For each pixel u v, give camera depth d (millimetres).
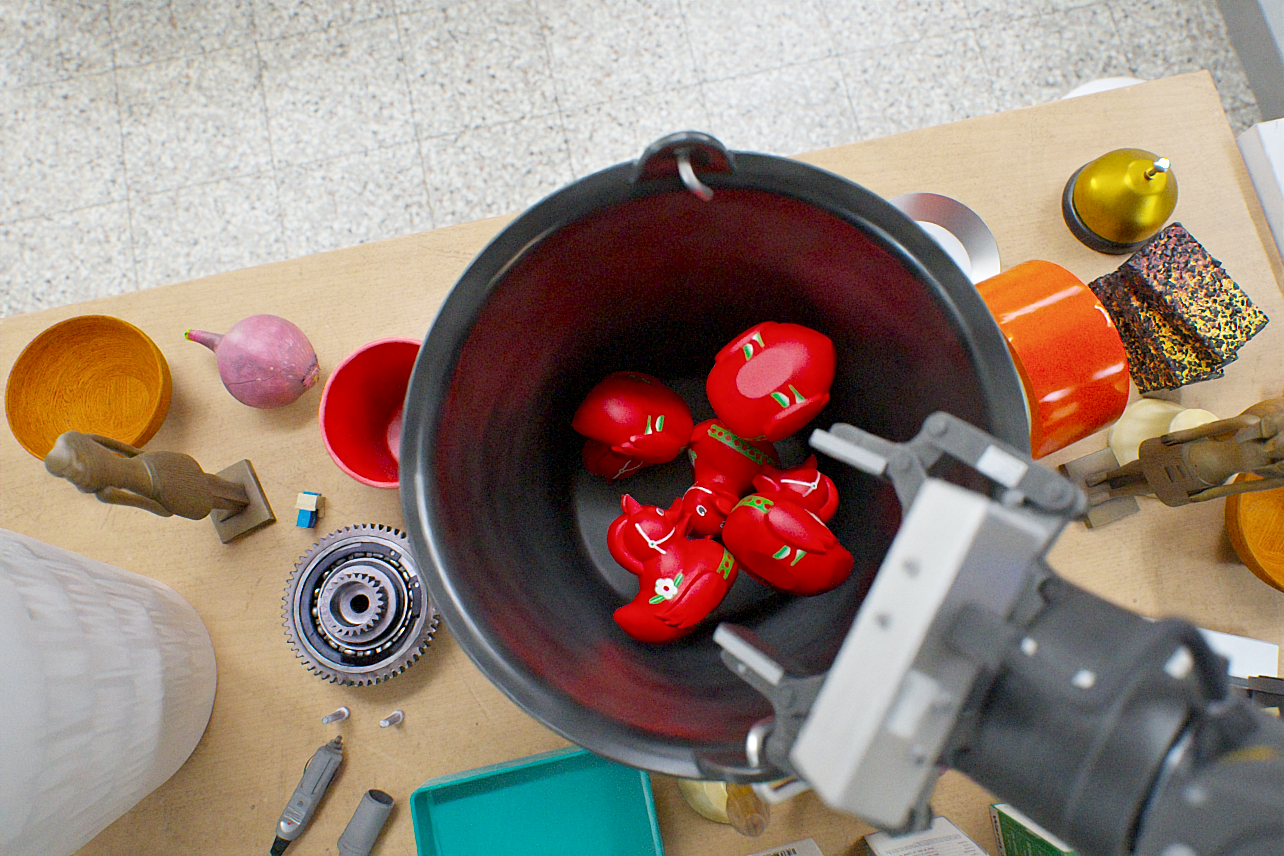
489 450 475
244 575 641
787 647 508
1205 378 638
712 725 397
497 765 599
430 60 1710
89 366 656
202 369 673
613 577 633
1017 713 238
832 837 605
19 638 390
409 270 690
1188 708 217
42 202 1649
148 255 1627
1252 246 694
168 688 540
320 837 605
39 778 394
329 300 685
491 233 696
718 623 623
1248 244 694
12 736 370
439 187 1655
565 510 633
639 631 521
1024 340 535
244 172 1661
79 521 649
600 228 441
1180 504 561
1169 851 172
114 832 605
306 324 681
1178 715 217
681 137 392
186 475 552
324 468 658
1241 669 613
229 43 1717
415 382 400
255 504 642
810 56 1711
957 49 1714
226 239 1633
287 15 1730
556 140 1675
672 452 573
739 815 468
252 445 661
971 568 211
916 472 305
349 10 1732
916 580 218
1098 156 710
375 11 1732
